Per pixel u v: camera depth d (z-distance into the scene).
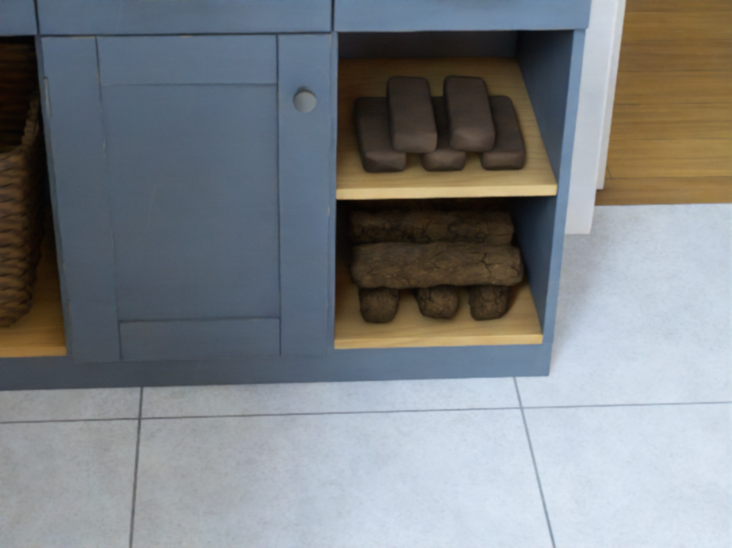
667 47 3.671
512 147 2.476
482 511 2.391
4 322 2.579
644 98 3.467
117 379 2.601
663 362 2.700
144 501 2.393
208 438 2.514
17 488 2.411
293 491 2.418
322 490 2.421
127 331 2.519
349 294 2.688
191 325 2.521
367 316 2.605
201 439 2.511
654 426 2.562
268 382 2.626
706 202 3.122
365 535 2.344
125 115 2.318
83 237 2.418
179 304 2.506
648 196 3.136
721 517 2.392
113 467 2.454
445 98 2.546
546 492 2.428
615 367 2.686
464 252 2.591
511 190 2.455
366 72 2.747
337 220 2.876
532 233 2.684
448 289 2.608
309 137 2.351
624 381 2.655
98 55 2.255
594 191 2.968
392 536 2.343
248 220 2.430
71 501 2.390
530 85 2.673
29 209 2.526
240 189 2.399
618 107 3.431
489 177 2.470
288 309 2.518
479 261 2.581
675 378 2.665
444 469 2.466
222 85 2.302
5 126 2.754
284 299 2.507
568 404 2.602
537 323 2.632
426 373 2.638
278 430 2.533
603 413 2.586
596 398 2.617
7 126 2.754
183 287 2.489
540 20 2.273
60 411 2.560
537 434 2.539
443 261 2.574
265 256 2.468
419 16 2.256
